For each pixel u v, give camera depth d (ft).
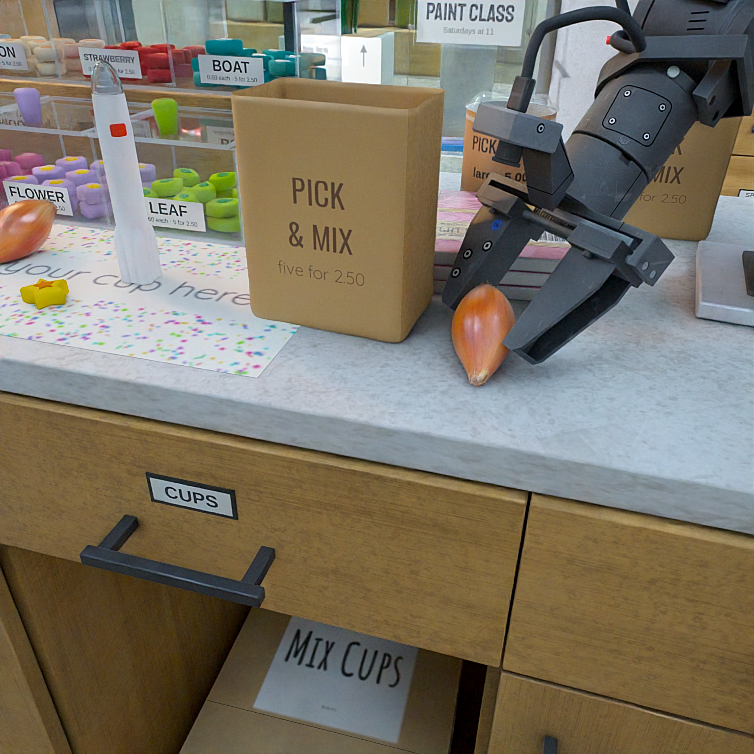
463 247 1.549
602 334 1.566
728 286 1.697
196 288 1.749
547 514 1.231
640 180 1.342
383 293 1.457
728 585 1.199
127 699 2.675
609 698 1.442
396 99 1.496
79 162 2.400
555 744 1.534
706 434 1.240
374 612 1.502
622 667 1.374
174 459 1.431
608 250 1.244
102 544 1.488
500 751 1.630
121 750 2.695
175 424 1.422
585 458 1.176
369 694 2.968
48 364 1.420
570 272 1.313
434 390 1.354
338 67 7.293
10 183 2.113
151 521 1.558
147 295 1.709
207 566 1.585
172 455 1.427
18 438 1.538
